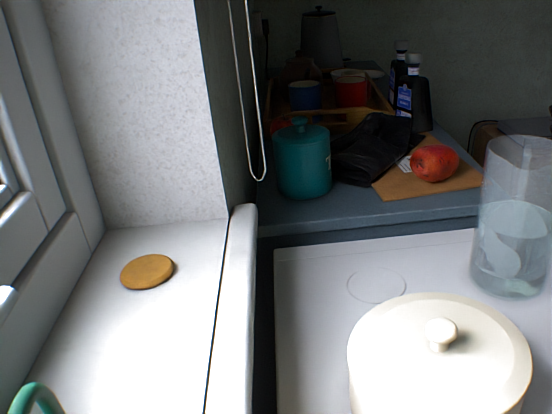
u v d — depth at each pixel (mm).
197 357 383
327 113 1070
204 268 497
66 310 442
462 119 2074
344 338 547
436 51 1910
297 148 767
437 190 812
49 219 449
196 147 541
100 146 527
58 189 473
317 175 800
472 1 1817
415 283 629
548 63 1976
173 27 472
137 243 548
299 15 1788
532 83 2017
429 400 368
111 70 486
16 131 399
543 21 1880
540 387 460
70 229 478
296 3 1763
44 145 451
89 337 407
